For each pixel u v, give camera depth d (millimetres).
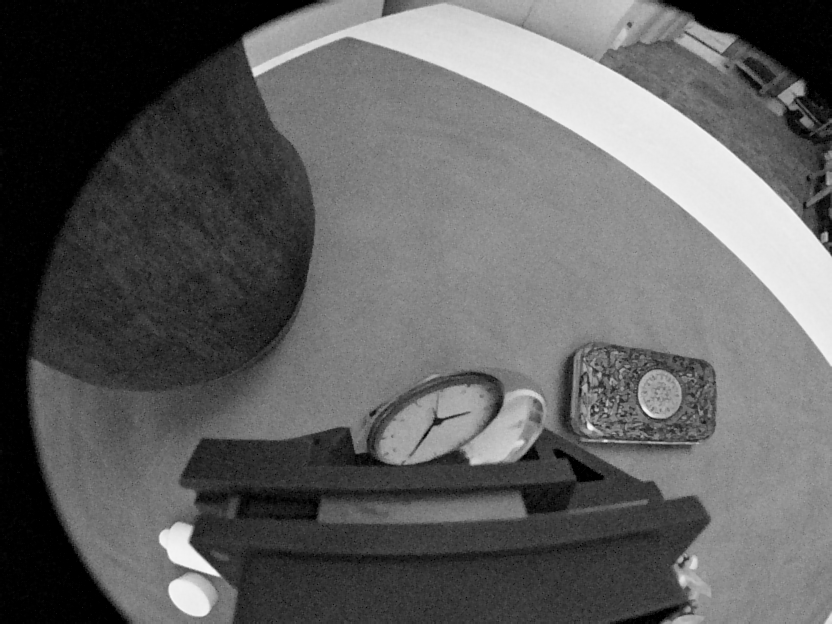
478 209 215
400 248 200
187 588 129
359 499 75
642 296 232
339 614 52
